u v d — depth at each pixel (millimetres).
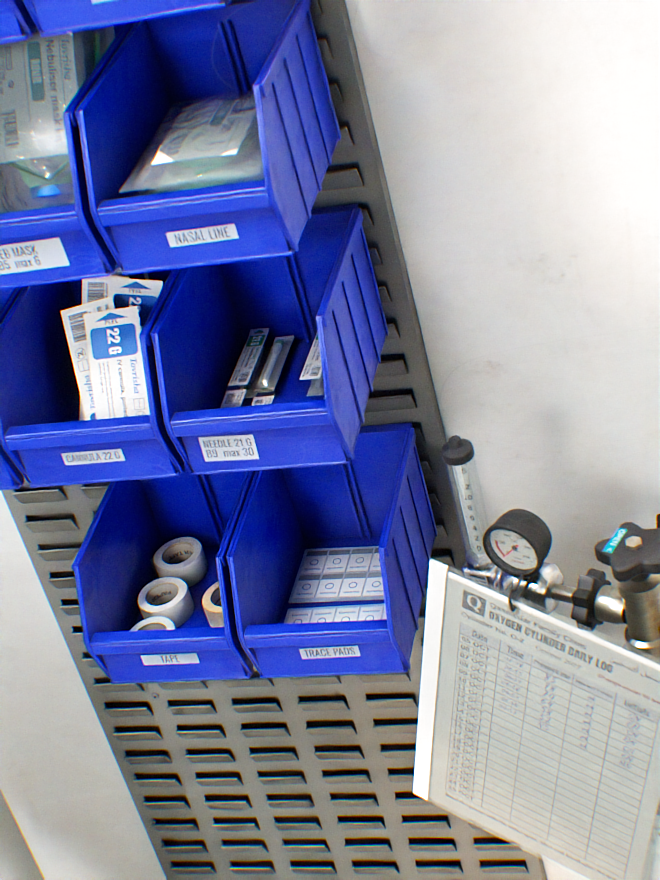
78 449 1335
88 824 1979
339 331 1283
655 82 1288
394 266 1409
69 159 1180
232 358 1439
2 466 1362
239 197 1153
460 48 1301
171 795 1886
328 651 1418
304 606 1517
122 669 1481
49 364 1418
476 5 1278
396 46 1310
